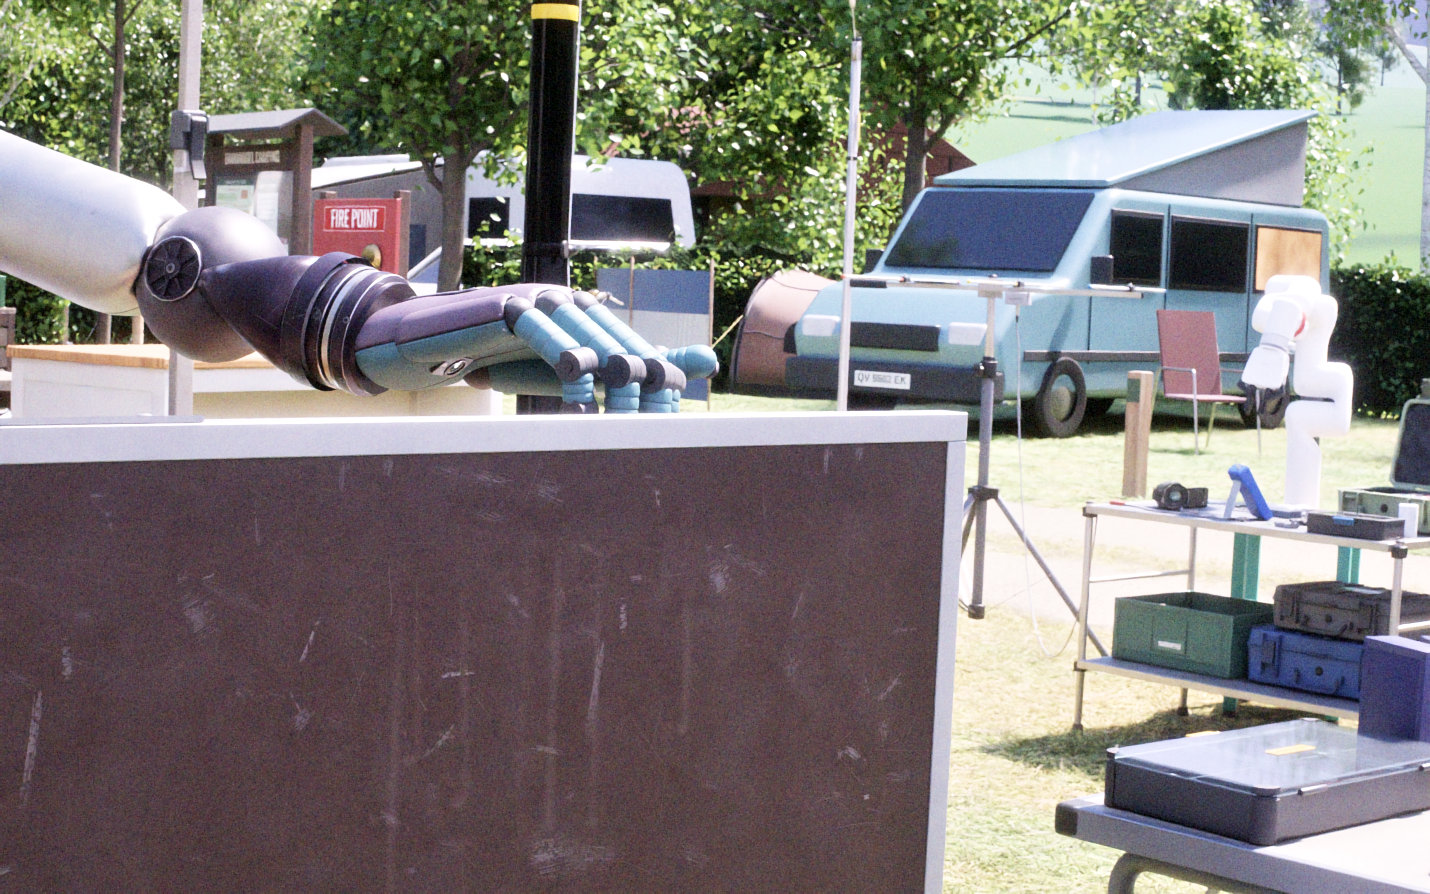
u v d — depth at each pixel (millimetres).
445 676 878
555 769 917
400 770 868
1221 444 17537
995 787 5155
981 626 7600
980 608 6889
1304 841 1717
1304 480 6086
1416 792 1815
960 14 29230
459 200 20330
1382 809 1787
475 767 891
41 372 5662
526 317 989
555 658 912
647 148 40829
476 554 883
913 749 1053
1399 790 1799
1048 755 5517
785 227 32291
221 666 814
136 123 40885
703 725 967
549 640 910
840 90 27952
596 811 933
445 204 20328
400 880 872
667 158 39332
